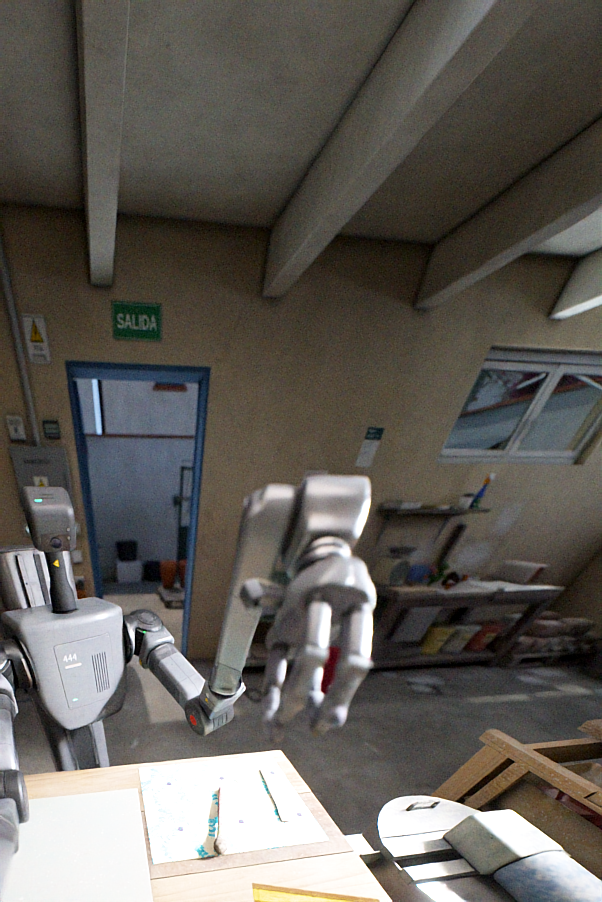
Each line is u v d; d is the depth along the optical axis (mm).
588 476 2671
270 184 1401
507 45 977
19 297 1664
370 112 1046
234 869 560
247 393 2035
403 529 2762
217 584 2871
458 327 1962
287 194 1446
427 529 2791
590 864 758
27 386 1858
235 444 2204
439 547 2920
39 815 636
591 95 1098
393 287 1816
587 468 2627
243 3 892
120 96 894
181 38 959
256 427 2157
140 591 6065
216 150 1264
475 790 971
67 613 687
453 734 2304
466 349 2035
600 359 2211
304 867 562
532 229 1359
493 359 2136
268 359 1944
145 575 7107
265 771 759
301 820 642
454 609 3422
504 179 1383
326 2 891
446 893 610
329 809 1746
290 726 2394
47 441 2061
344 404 2137
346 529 305
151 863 570
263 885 535
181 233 1599
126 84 1064
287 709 294
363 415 2191
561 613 3488
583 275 1829
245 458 2265
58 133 1204
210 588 2888
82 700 797
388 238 1690
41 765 2048
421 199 1473
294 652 351
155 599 5558
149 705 2649
